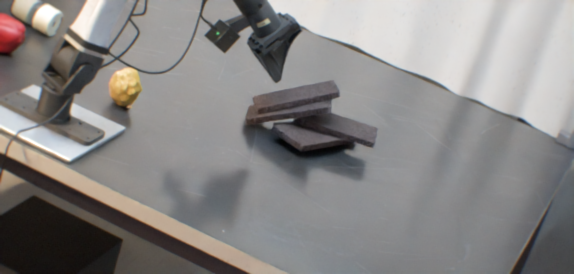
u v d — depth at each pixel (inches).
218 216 90.92
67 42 93.93
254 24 102.36
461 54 127.19
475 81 127.59
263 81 115.86
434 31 128.13
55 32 111.33
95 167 91.93
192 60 115.36
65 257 114.37
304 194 98.05
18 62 104.00
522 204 108.54
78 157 92.14
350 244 93.02
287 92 108.19
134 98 101.89
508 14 124.80
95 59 93.72
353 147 108.68
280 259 88.07
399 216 99.49
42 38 109.86
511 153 118.23
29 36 109.42
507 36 125.35
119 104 101.82
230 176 97.06
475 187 108.79
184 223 88.57
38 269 111.27
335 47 129.63
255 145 103.28
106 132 96.59
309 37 130.00
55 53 94.02
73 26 93.52
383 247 94.10
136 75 101.93
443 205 103.66
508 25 125.08
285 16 104.37
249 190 95.93
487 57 126.64
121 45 113.63
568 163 120.37
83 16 93.04
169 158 96.71
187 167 96.27
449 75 128.54
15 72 102.12
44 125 94.28
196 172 95.98
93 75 94.35
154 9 124.16
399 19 128.64
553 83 124.51
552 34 123.98
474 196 107.06
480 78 127.52
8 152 92.12
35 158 91.41
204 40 120.65
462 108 124.91
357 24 131.01
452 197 105.57
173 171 95.02
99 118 98.36
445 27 127.72
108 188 89.90
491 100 127.45
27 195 136.79
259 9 101.66
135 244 134.61
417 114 119.87
